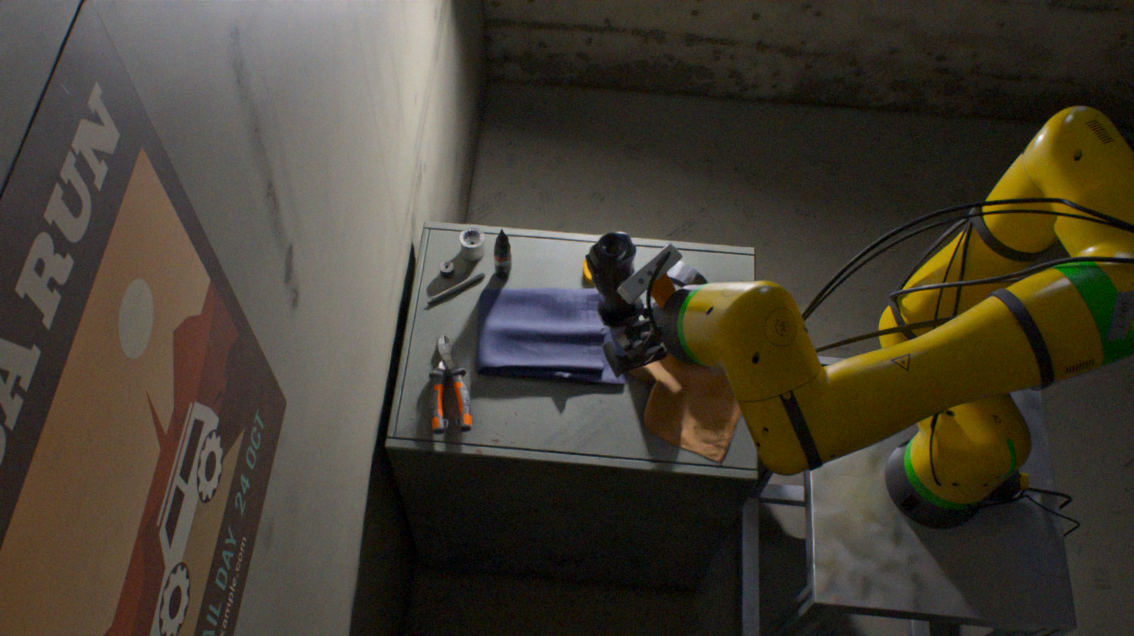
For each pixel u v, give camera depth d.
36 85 0.582
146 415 0.771
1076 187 1.170
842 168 2.888
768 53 2.837
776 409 1.144
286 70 1.051
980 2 2.616
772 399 1.141
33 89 0.579
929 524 1.609
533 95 3.004
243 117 0.933
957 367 1.129
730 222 2.796
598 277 1.313
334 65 1.243
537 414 1.732
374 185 1.539
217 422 0.931
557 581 2.319
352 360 1.489
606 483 1.754
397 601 2.131
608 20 2.784
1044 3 2.601
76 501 0.671
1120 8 2.593
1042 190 1.219
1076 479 2.451
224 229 0.908
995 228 1.306
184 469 0.859
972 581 1.577
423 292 1.844
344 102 1.309
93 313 0.672
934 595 1.566
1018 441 1.419
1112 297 1.092
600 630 2.268
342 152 1.321
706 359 1.212
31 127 0.579
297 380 1.196
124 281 0.714
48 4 0.587
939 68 2.829
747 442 1.712
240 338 0.975
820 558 1.592
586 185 2.850
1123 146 1.172
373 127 1.497
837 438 1.147
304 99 1.126
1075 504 2.421
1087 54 2.736
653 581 2.259
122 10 0.679
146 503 0.786
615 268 1.304
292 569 1.247
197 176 0.834
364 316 1.548
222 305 0.917
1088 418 2.528
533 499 1.859
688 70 2.923
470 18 2.517
